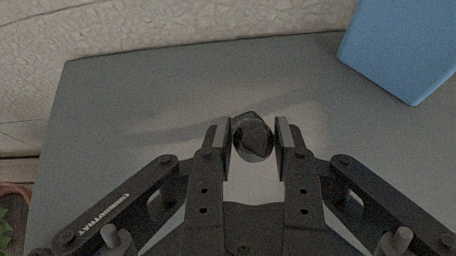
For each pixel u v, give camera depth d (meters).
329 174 0.106
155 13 0.236
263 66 0.249
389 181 0.195
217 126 0.140
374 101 0.223
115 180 0.217
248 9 0.237
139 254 0.191
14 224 0.374
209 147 0.119
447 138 0.203
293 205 0.078
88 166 0.225
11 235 0.366
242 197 0.202
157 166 0.107
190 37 0.270
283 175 0.124
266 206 0.087
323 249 0.061
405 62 0.183
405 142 0.206
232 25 0.256
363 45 0.202
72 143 0.236
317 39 0.256
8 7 0.206
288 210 0.076
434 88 0.182
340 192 0.106
